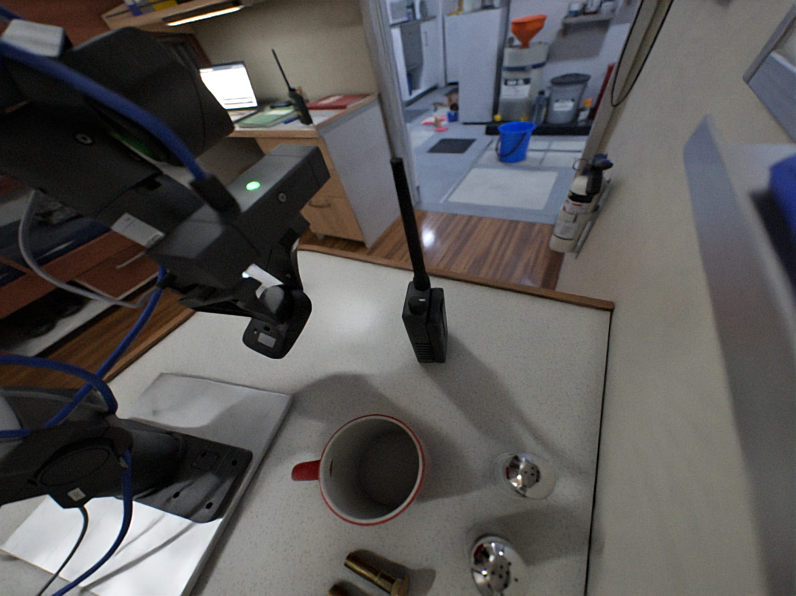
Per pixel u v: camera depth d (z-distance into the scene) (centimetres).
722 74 28.6
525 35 216.8
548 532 23.0
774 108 15.7
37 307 161.7
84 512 22.9
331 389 34.3
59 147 14.4
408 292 27.4
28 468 17.8
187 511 25.5
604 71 244.3
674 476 16.1
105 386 19.5
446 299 42.0
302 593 22.4
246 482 27.8
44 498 29.9
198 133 18.4
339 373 35.7
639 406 22.4
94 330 152.1
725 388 14.7
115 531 26.0
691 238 23.4
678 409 17.7
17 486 17.9
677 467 16.1
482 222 174.9
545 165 216.3
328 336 40.1
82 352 141.7
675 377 19.1
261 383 36.2
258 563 24.0
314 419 32.0
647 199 38.7
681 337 20.0
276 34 135.3
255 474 28.8
